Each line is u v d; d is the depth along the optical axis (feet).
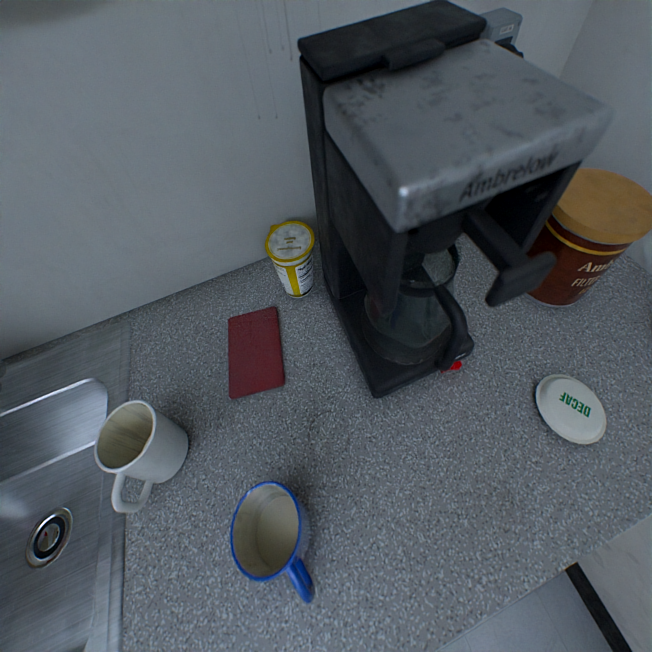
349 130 0.776
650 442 1.325
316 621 1.126
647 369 1.486
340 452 1.419
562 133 0.674
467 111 0.737
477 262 1.923
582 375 1.500
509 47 1.477
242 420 1.539
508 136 0.669
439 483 1.318
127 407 1.312
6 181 1.280
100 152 1.335
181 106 1.331
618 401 1.423
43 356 1.840
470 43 0.939
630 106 1.701
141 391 1.673
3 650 1.603
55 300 1.743
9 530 1.895
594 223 1.321
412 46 0.890
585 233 1.337
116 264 1.732
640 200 1.366
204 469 1.435
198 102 1.345
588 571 3.087
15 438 1.829
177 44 1.187
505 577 1.141
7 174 1.265
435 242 0.968
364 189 0.807
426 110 0.757
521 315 1.701
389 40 0.911
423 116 0.744
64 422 1.897
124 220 1.578
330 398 1.556
